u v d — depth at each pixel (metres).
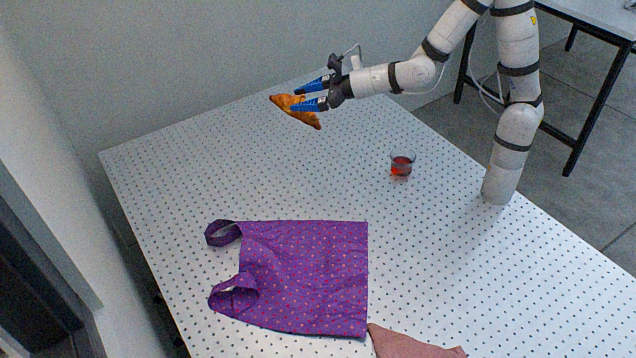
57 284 0.454
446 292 1.150
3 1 1.402
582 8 2.105
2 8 1.411
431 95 3.011
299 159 1.520
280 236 1.273
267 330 1.089
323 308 1.117
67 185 0.839
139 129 1.919
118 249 1.412
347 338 1.070
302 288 1.153
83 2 1.529
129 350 0.585
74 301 0.493
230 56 1.971
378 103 1.735
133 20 1.655
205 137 1.615
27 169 0.499
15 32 1.466
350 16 2.230
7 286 0.395
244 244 1.197
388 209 1.353
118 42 1.668
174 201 1.397
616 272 1.180
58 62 1.590
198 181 1.457
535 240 1.259
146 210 1.374
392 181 1.436
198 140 1.604
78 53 1.611
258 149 1.561
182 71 1.881
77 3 1.521
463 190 1.400
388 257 1.230
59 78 1.622
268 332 1.085
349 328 1.063
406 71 1.078
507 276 1.179
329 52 2.284
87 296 0.537
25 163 0.505
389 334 1.065
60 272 0.495
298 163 1.506
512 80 1.158
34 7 1.457
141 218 1.351
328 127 1.638
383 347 1.038
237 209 1.367
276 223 1.300
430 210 1.346
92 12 1.562
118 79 1.746
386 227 1.304
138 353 0.658
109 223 1.647
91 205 1.196
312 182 1.441
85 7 1.541
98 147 1.859
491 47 3.097
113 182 1.463
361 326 1.069
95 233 0.918
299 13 2.049
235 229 1.271
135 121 1.887
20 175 0.443
